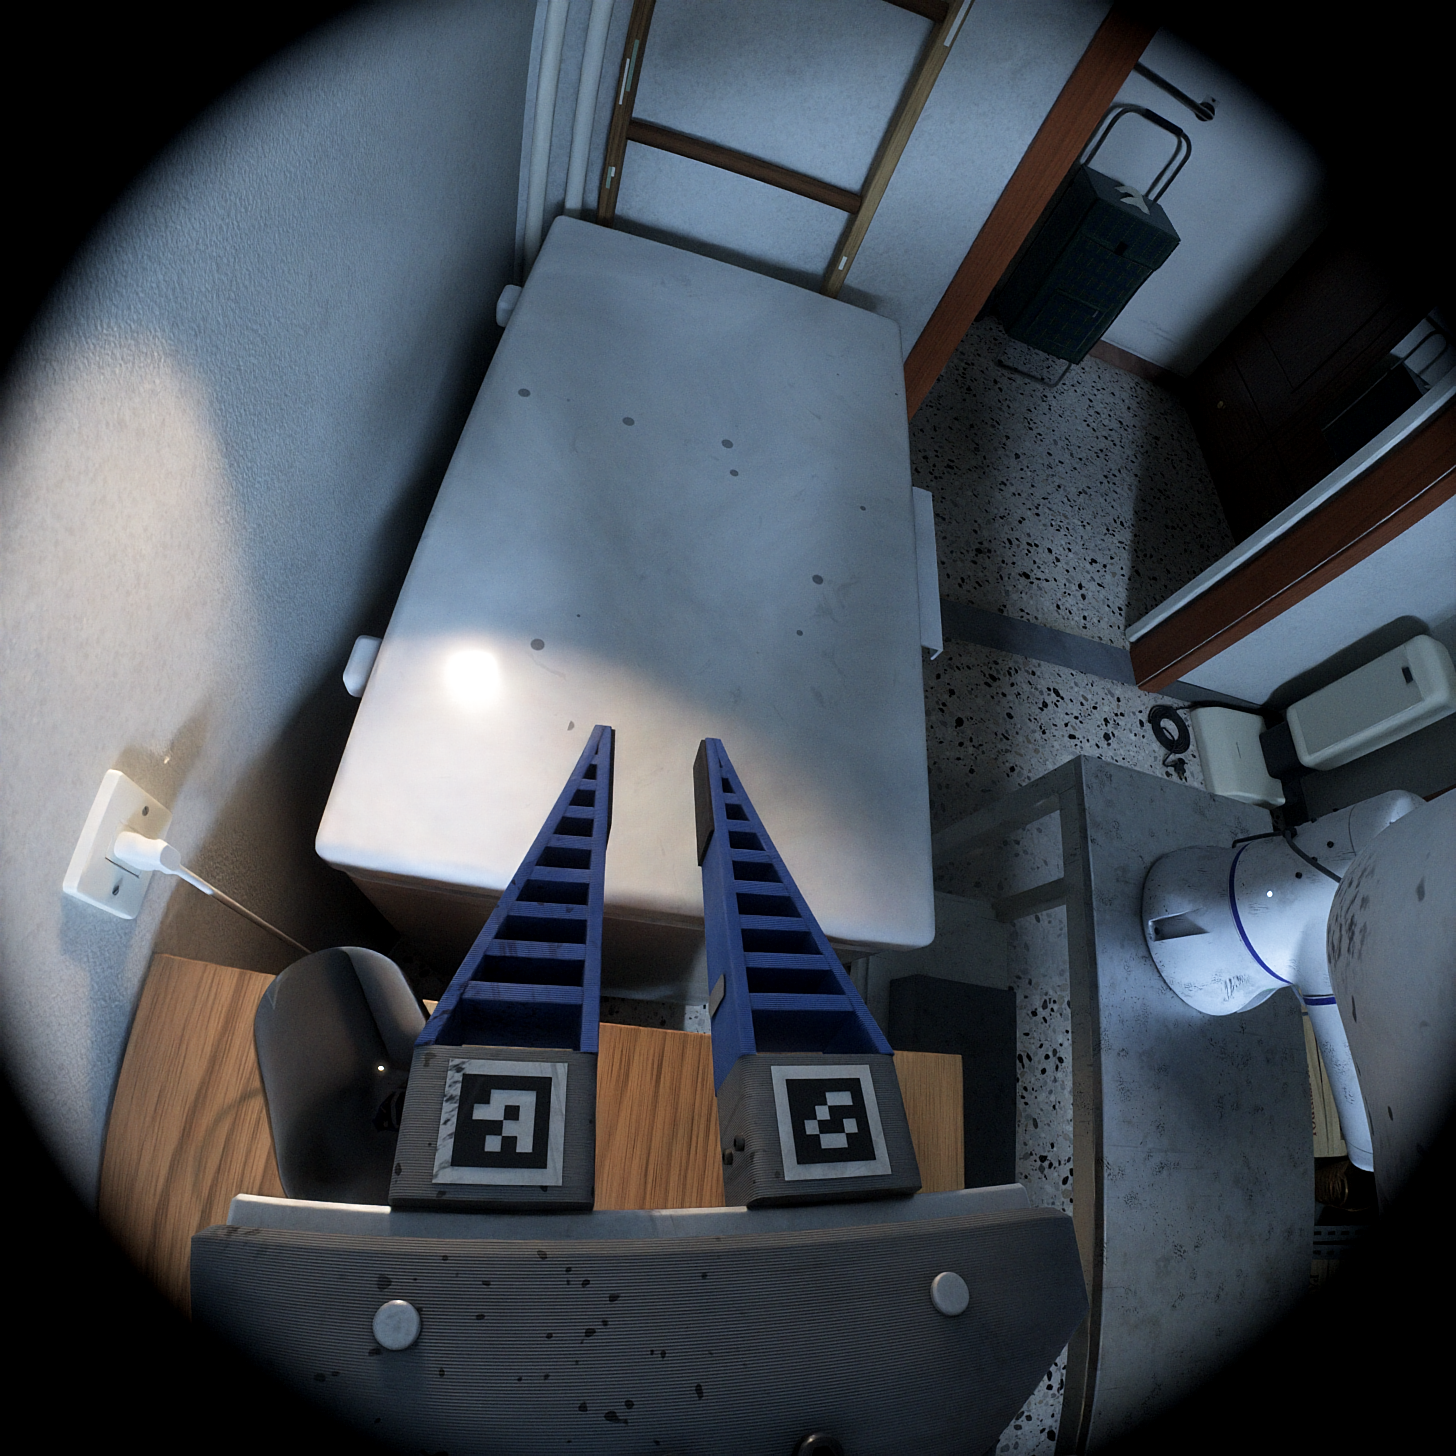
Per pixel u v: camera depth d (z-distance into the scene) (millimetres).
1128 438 2696
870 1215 106
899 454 881
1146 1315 596
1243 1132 709
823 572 760
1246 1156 698
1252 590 1724
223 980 425
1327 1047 600
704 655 672
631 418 775
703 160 905
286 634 579
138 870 393
